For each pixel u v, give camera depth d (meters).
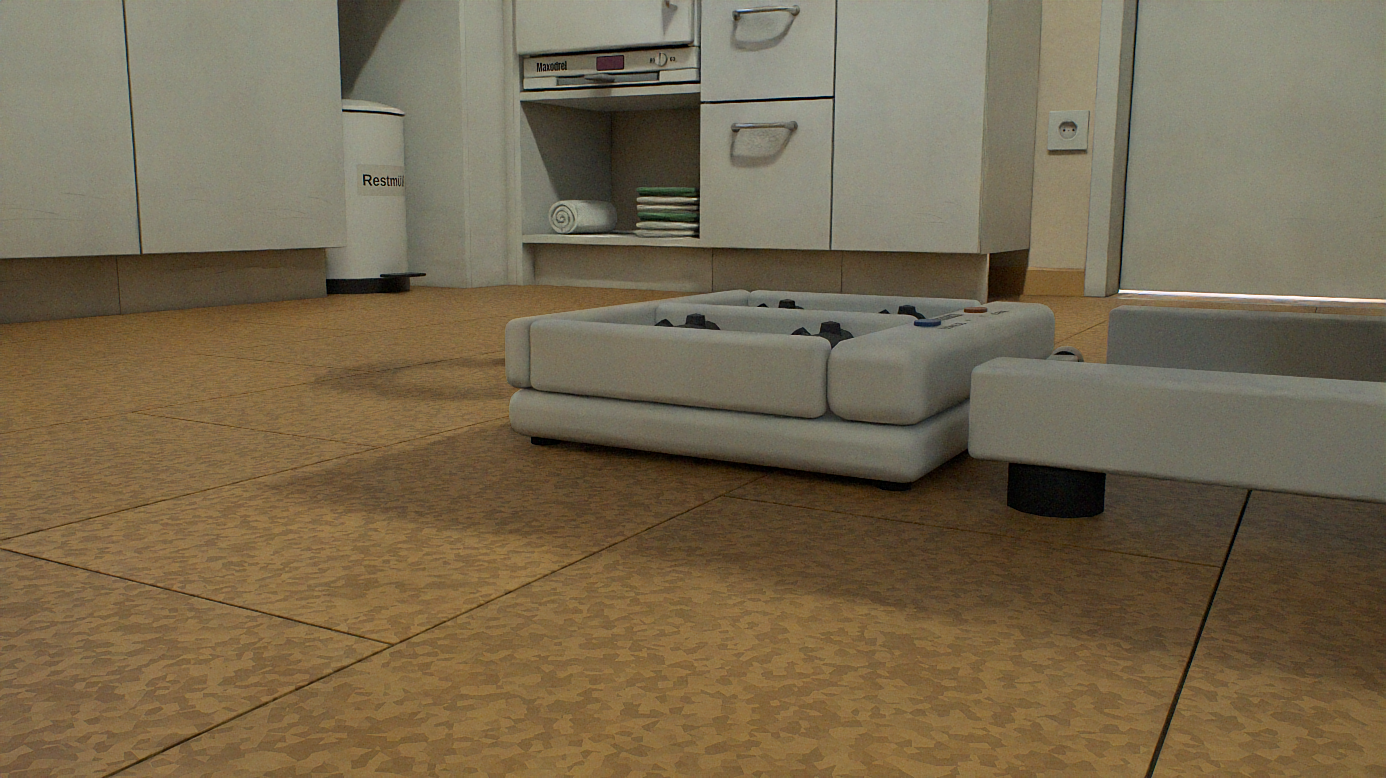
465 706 0.438
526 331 0.892
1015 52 2.282
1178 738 0.416
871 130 2.235
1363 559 0.631
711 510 0.721
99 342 1.558
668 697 0.447
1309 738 0.417
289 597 0.557
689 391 0.823
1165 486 0.792
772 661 0.482
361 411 1.056
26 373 1.276
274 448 0.894
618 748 0.405
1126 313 1.130
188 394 1.143
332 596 0.559
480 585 0.576
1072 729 0.422
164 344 1.542
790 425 0.792
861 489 0.777
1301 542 0.662
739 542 0.653
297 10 2.134
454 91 2.549
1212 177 2.464
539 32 2.561
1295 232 2.403
